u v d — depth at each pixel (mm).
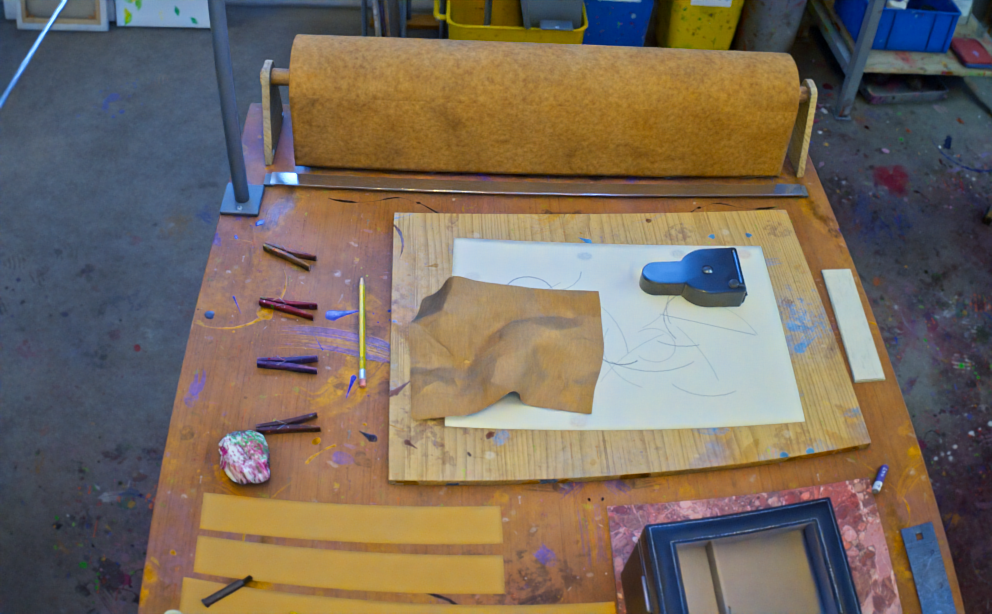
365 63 1231
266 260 1141
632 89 1250
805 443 928
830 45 3019
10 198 2330
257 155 1311
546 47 1276
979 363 2043
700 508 867
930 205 2580
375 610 749
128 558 1491
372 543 817
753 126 1276
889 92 3080
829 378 1008
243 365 995
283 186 1261
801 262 1178
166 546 775
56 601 1351
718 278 1109
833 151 2787
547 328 1038
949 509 1666
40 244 2202
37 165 2461
